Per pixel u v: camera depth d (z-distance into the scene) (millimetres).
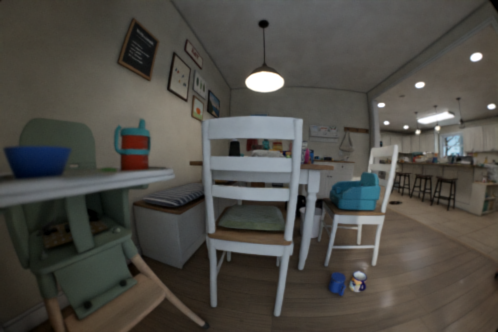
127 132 274
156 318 459
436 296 306
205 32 1407
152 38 836
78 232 214
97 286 225
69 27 268
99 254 255
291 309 573
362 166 2656
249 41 1601
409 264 659
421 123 3178
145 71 872
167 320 464
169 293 408
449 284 309
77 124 373
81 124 389
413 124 3496
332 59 1747
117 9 469
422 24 548
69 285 158
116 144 247
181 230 870
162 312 502
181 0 889
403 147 4615
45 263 129
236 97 3078
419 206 1814
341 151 2692
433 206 1666
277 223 637
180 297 624
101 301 206
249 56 1936
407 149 4467
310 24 1189
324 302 585
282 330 456
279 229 611
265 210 810
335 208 923
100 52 503
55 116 366
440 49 601
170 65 1151
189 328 447
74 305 149
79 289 178
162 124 1185
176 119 1378
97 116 601
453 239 658
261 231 632
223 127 499
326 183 2492
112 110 694
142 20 691
